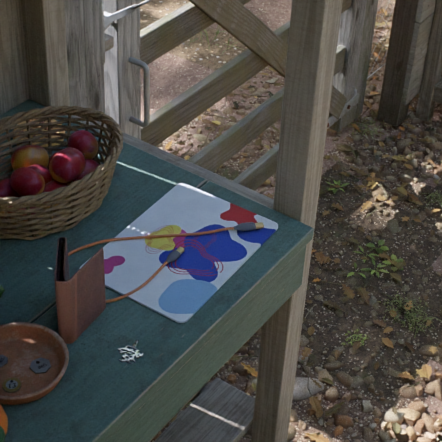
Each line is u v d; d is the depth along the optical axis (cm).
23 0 159.1
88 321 127.2
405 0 298.1
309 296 258.9
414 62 308.0
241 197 150.7
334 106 293.8
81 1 174.8
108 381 120.6
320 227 281.6
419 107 325.6
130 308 130.8
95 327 127.8
